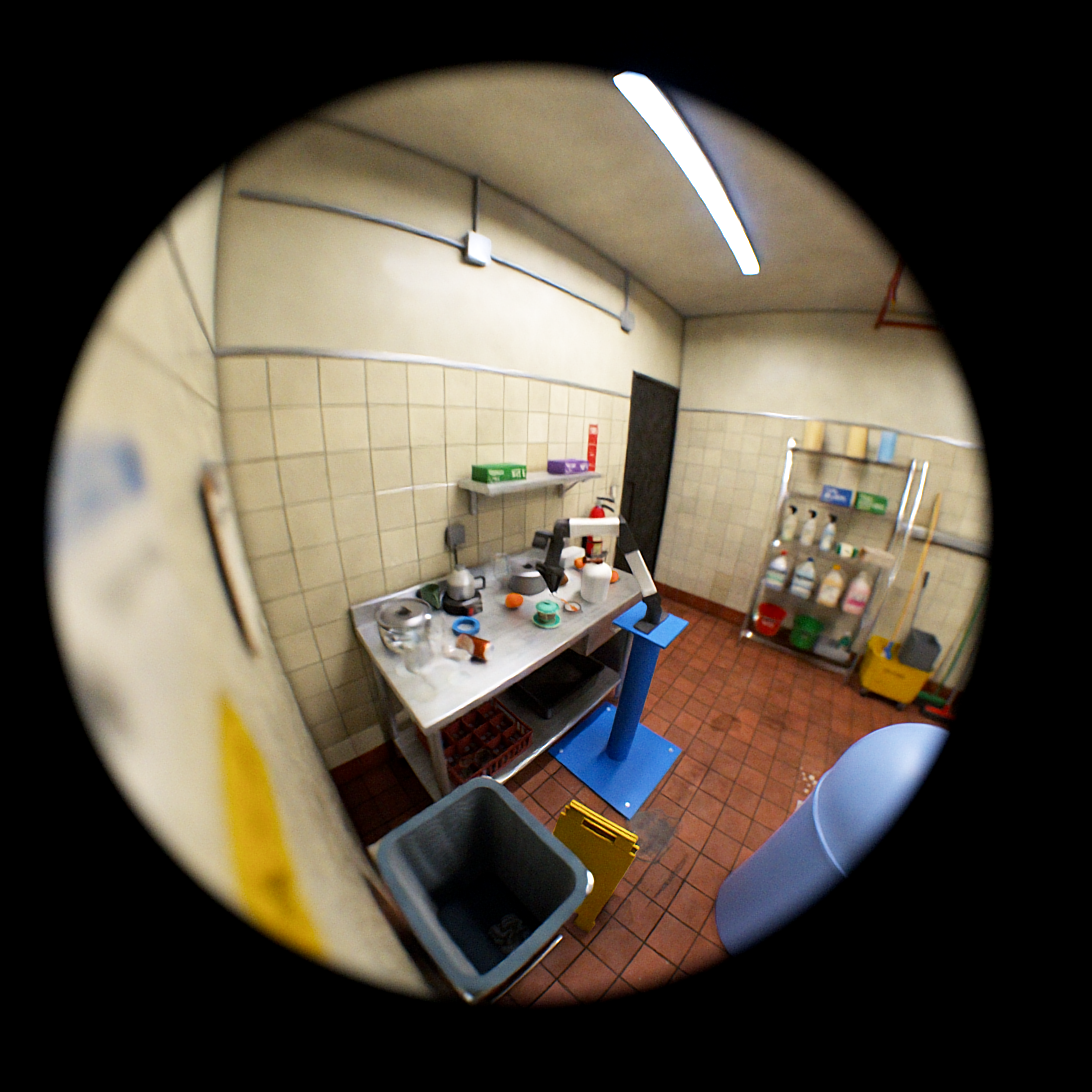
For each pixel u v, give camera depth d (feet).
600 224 4.173
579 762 4.879
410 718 4.912
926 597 4.852
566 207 3.801
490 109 2.045
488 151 2.683
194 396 1.295
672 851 3.368
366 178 2.439
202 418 1.499
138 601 0.438
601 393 6.150
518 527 5.502
